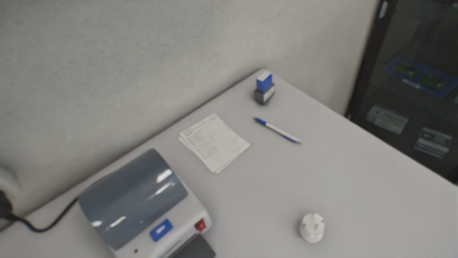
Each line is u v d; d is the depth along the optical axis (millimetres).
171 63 614
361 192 551
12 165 508
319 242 495
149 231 451
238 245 499
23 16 404
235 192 567
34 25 417
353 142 630
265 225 520
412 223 508
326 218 521
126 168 463
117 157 657
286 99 733
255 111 712
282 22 799
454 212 517
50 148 535
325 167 592
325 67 1152
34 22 415
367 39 1291
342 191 555
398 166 584
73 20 445
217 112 718
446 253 474
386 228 504
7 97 445
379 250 481
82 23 455
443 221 508
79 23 452
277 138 651
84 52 481
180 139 665
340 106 1555
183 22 578
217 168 604
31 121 487
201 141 656
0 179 455
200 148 642
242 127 679
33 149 516
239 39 717
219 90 774
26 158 517
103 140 604
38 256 513
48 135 519
